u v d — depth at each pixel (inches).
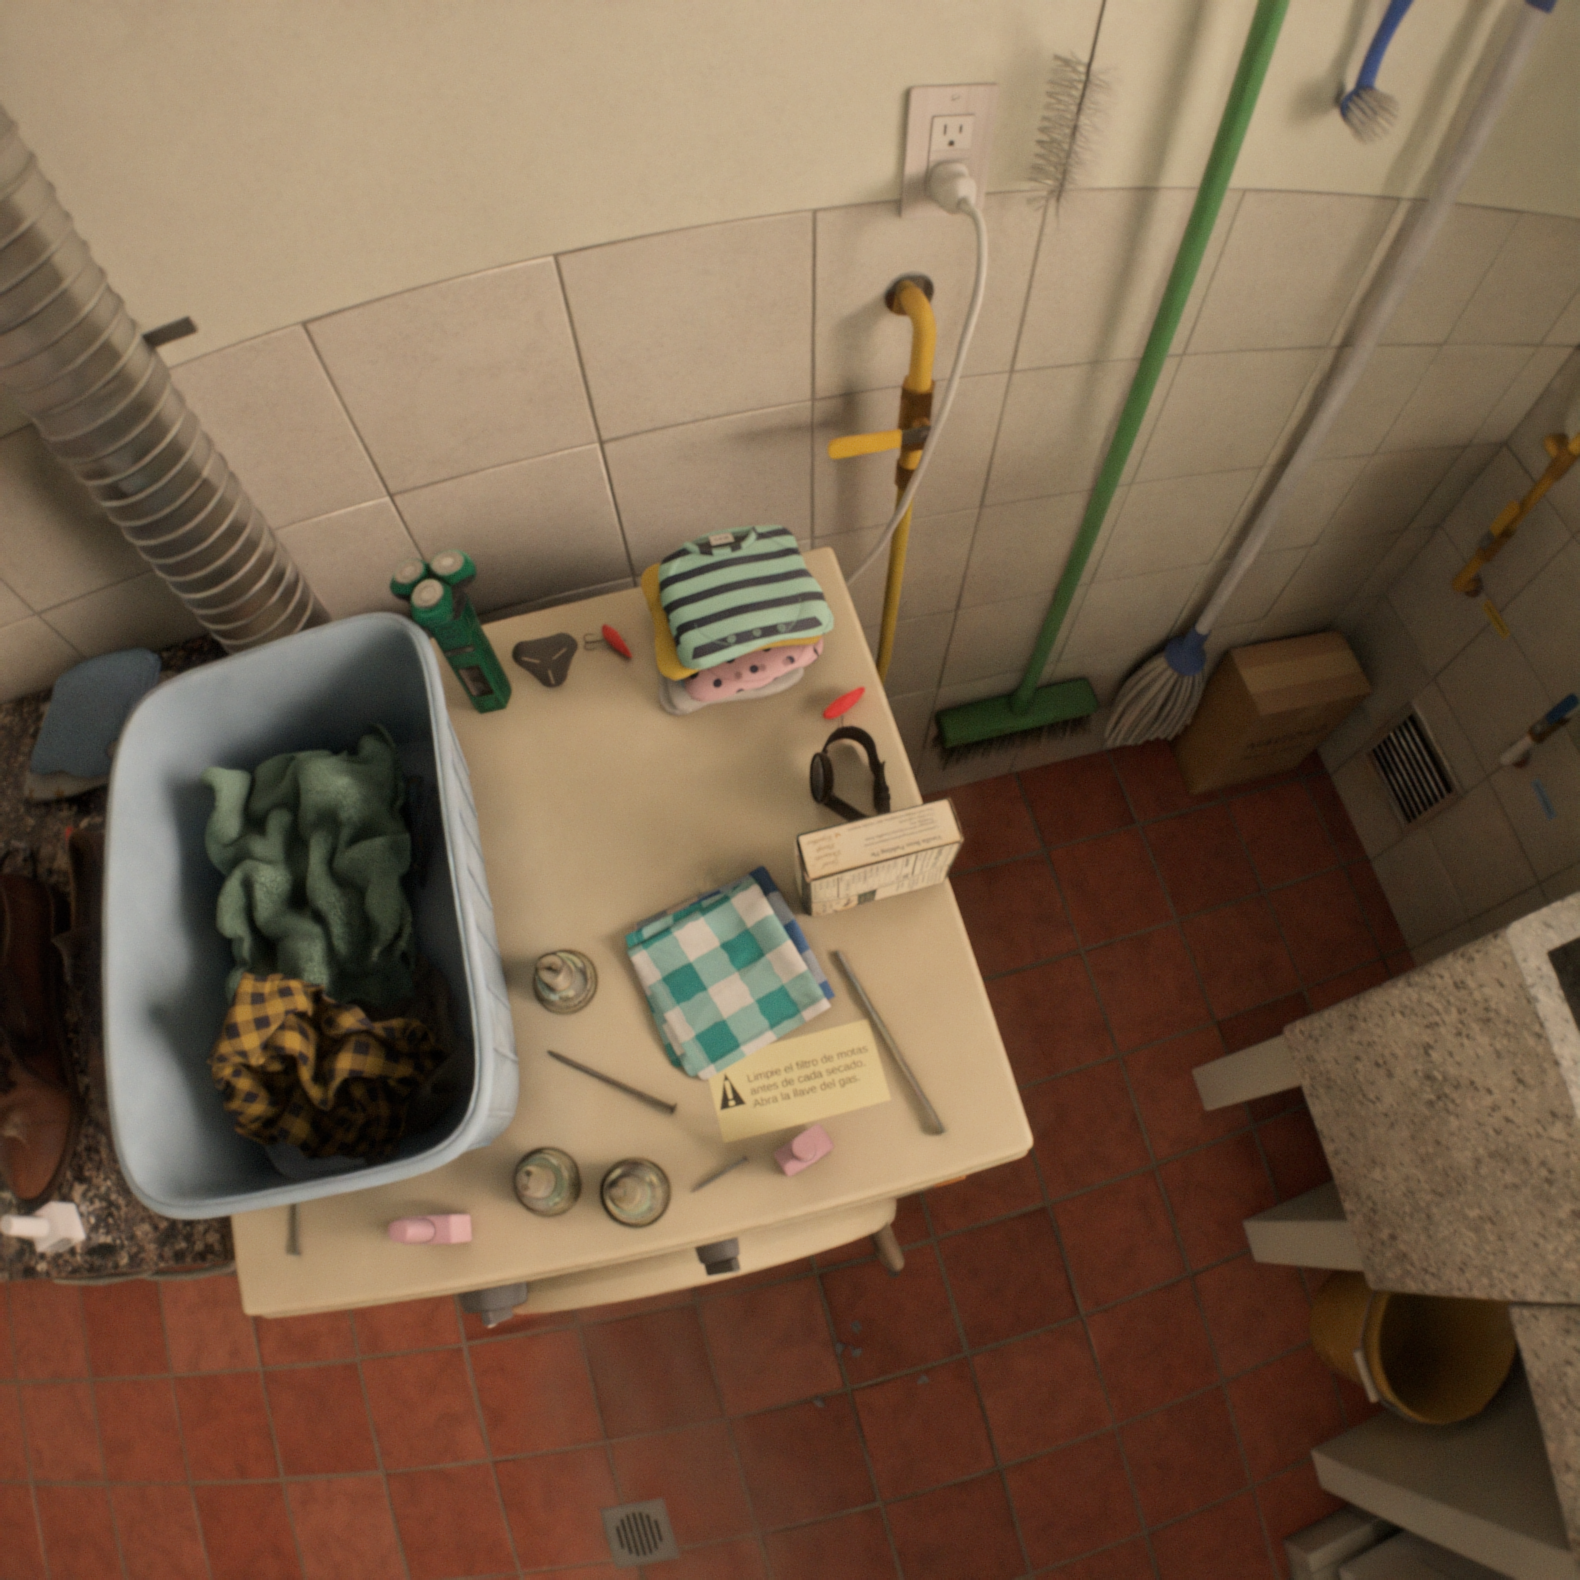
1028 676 52.51
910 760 62.96
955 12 19.57
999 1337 53.05
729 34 19.10
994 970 63.55
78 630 30.27
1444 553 51.43
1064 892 65.97
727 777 28.38
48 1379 48.71
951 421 34.64
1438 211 25.77
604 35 18.33
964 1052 24.81
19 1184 22.37
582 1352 52.62
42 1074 23.96
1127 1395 51.02
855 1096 24.31
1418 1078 33.99
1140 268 29.15
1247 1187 56.62
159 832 23.19
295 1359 51.28
